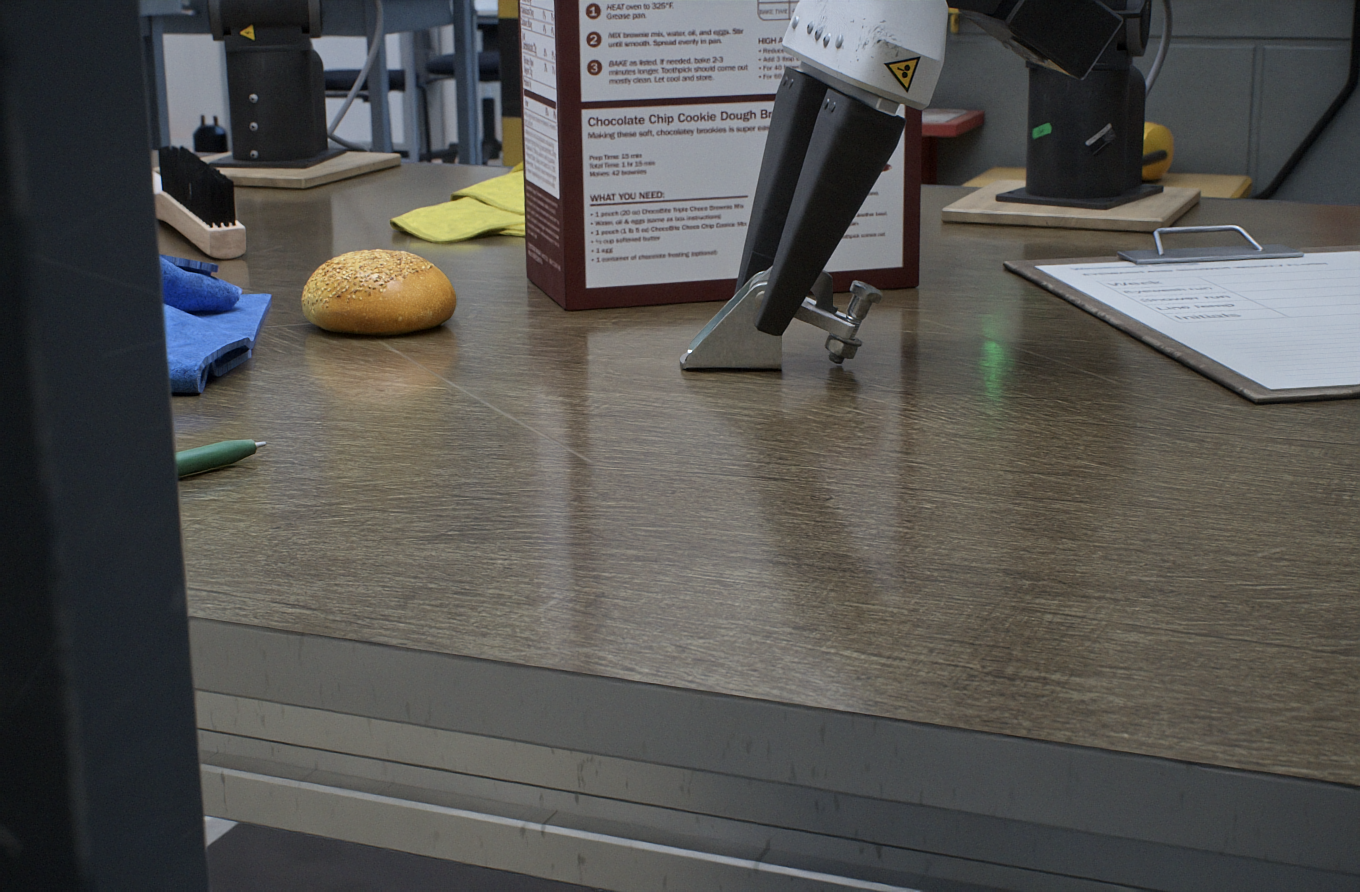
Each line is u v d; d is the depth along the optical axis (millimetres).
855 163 891
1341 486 759
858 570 675
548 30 1068
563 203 1070
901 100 871
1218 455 801
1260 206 1391
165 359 399
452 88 8688
